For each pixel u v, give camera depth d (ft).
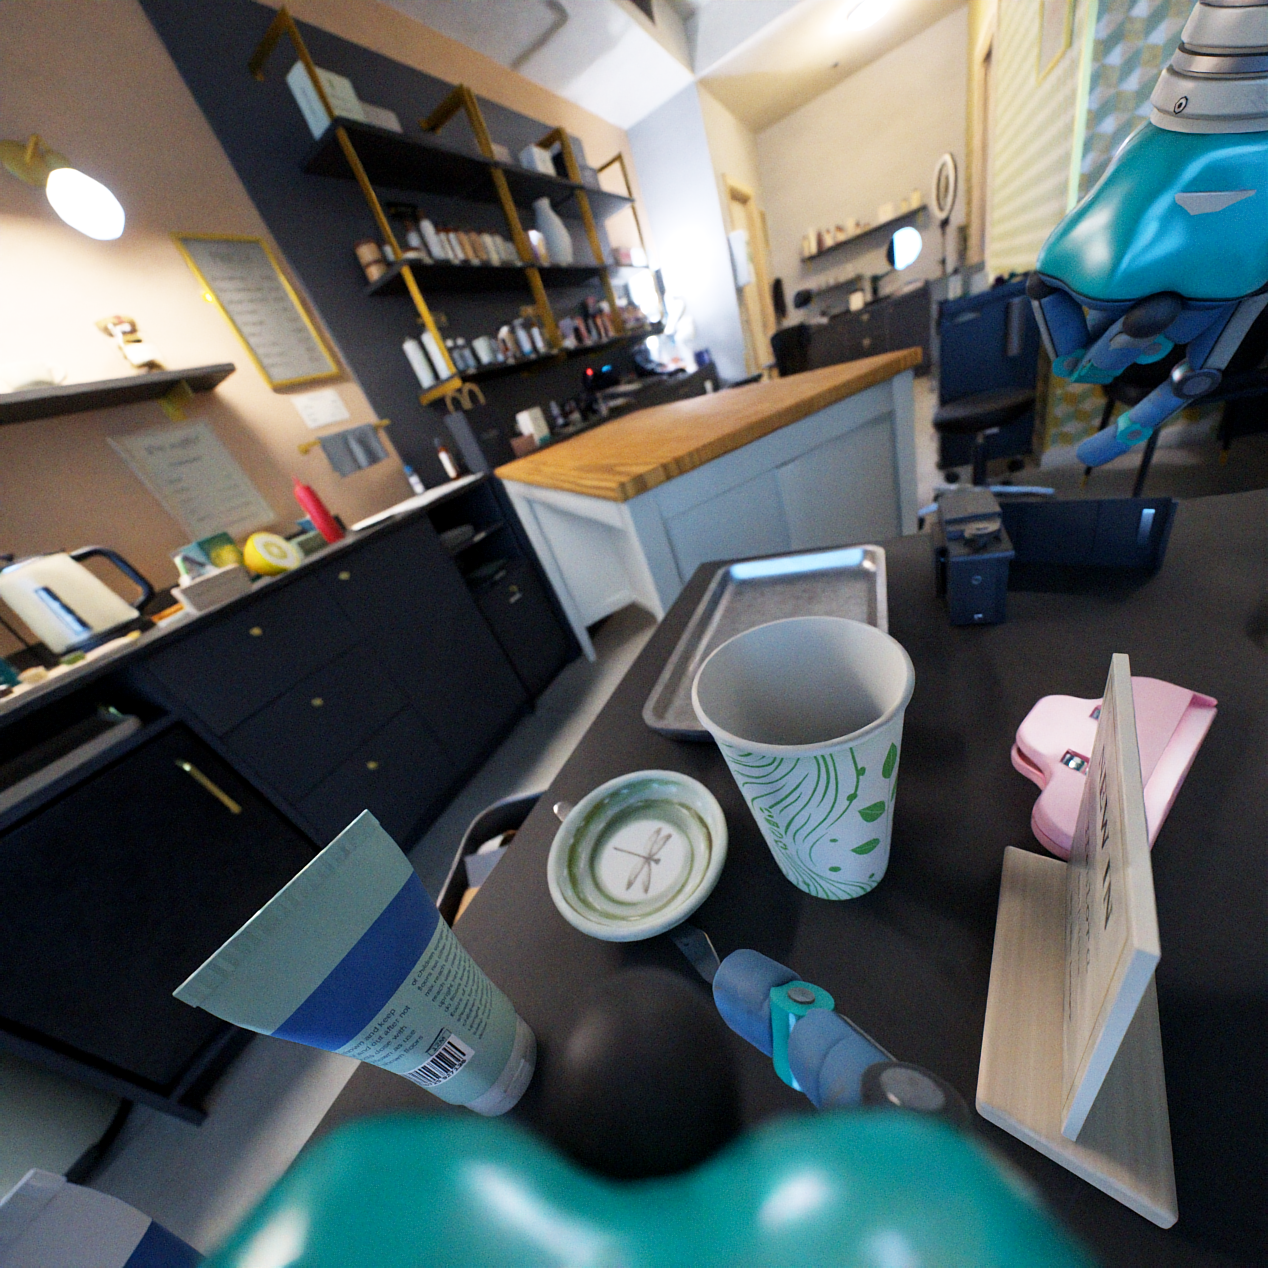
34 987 2.631
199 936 3.237
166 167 4.364
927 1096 0.229
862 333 16.191
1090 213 0.607
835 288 16.793
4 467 3.522
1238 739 0.669
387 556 4.489
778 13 9.812
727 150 12.832
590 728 1.202
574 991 0.680
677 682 1.190
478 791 5.247
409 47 6.617
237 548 3.847
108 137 4.049
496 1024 0.558
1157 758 0.642
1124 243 0.582
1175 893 0.551
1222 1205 0.379
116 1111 3.398
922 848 0.687
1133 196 0.567
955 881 0.637
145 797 3.035
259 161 4.951
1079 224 0.620
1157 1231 0.379
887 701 0.597
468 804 5.116
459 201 7.200
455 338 7.046
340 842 0.458
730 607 1.470
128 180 4.145
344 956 0.454
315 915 0.440
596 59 8.956
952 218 14.652
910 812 0.738
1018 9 7.597
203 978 0.374
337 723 4.049
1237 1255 0.360
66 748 3.216
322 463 5.440
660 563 2.424
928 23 12.530
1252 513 1.058
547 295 8.920
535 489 4.173
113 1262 0.304
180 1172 3.005
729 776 0.920
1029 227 7.475
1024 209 7.724
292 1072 3.305
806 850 0.598
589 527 6.162
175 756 3.164
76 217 3.568
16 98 3.631
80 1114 3.221
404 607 4.621
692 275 13.105
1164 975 0.498
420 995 0.494
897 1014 0.542
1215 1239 0.368
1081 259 0.624
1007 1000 0.493
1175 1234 0.375
